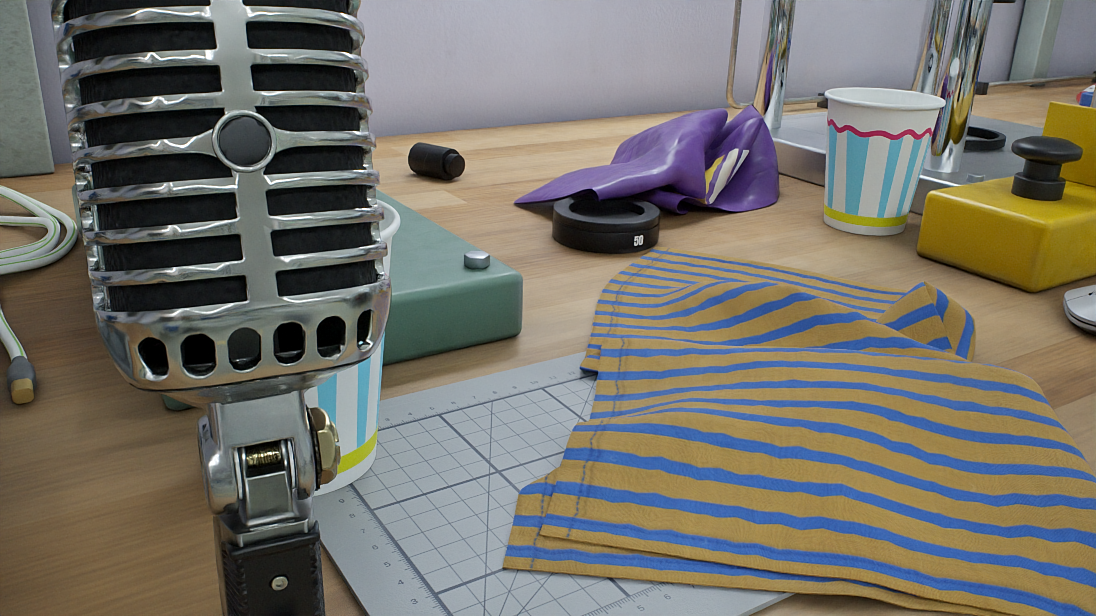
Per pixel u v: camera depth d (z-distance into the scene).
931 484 0.328
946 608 0.275
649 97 1.086
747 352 0.404
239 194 0.157
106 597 0.270
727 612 0.269
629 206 0.631
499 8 0.944
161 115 0.155
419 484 0.328
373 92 0.900
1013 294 0.539
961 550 0.300
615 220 0.586
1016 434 0.349
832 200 0.652
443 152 0.741
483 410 0.381
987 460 0.341
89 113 0.155
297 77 0.163
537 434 0.364
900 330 0.424
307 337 0.166
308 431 0.200
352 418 0.315
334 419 0.309
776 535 0.300
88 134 0.165
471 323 0.437
